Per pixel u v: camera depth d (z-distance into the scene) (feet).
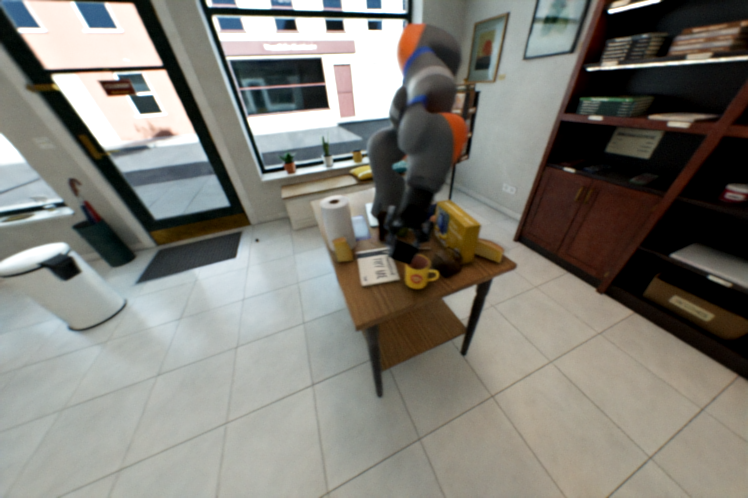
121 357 4.843
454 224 2.930
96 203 7.149
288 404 3.940
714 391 3.749
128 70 6.026
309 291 6.120
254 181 8.549
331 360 4.535
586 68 4.756
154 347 4.995
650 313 4.793
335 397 3.988
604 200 4.987
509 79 7.387
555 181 5.828
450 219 3.008
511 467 3.153
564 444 3.318
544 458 3.208
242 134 7.667
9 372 4.706
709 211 4.354
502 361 4.333
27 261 4.593
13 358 4.967
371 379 4.199
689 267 4.091
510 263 2.991
